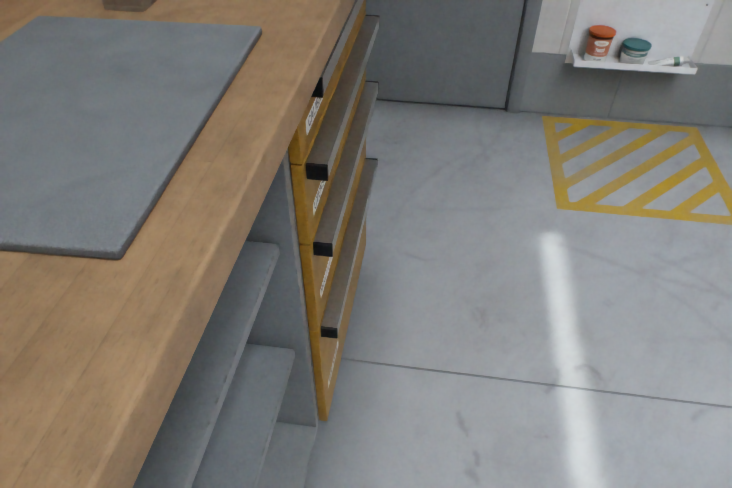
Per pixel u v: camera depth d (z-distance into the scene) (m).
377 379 1.330
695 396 1.300
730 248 1.672
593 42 1.954
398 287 1.550
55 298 0.329
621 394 1.304
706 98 2.119
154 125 0.453
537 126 2.182
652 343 1.412
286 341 0.948
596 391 1.310
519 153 2.043
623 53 1.979
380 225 1.743
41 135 0.442
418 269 1.602
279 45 0.593
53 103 0.479
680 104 2.149
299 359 0.979
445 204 1.822
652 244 1.684
